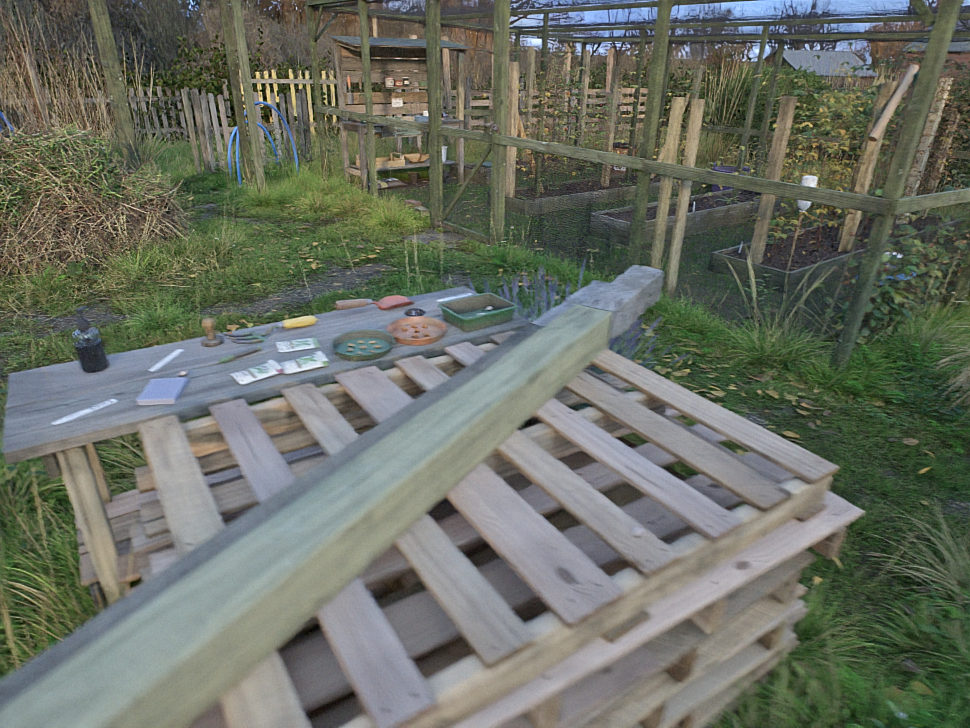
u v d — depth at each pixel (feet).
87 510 5.150
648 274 7.094
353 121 23.154
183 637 2.570
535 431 4.882
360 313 7.223
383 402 5.141
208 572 2.893
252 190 23.695
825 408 9.999
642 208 13.258
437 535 3.718
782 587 4.724
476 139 17.166
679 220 13.296
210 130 26.387
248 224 20.258
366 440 4.180
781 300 14.643
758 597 4.378
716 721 5.099
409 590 4.372
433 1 17.158
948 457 8.843
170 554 4.095
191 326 11.941
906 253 11.158
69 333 12.089
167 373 5.791
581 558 3.565
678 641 4.028
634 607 3.566
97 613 5.813
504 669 3.051
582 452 5.957
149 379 5.669
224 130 26.732
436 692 2.856
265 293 14.286
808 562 4.715
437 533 3.734
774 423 9.523
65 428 4.910
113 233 14.551
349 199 22.783
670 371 10.920
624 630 3.542
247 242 17.226
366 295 14.242
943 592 6.248
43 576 6.080
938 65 8.594
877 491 8.082
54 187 14.904
